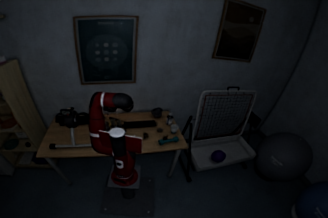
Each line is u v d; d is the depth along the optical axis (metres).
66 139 1.215
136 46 1.211
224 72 1.581
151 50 1.279
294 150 1.300
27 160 1.531
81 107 1.510
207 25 1.205
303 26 1.318
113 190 1.479
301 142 1.344
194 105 1.811
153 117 1.623
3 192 1.149
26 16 0.831
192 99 1.744
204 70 1.518
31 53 1.036
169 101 1.696
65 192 1.365
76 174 1.601
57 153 1.066
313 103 1.535
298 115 1.769
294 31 1.354
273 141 1.530
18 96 1.067
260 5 1.114
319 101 1.449
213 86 1.679
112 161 1.853
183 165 1.851
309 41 1.433
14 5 0.740
